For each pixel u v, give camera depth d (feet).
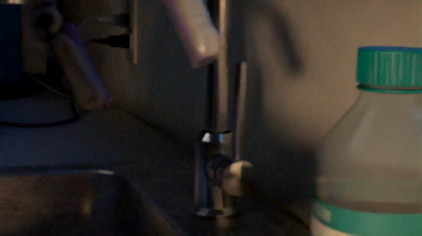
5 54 5.399
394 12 2.055
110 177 3.241
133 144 3.875
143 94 4.697
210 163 2.505
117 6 5.320
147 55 4.575
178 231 2.460
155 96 4.429
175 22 1.086
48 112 4.876
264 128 2.922
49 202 3.223
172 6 1.068
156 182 3.061
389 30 2.081
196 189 2.596
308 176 2.577
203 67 3.589
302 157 2.616
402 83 1.325
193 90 3.745
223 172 2.390
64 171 3.240
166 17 4.159
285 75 2.726
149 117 4.575
